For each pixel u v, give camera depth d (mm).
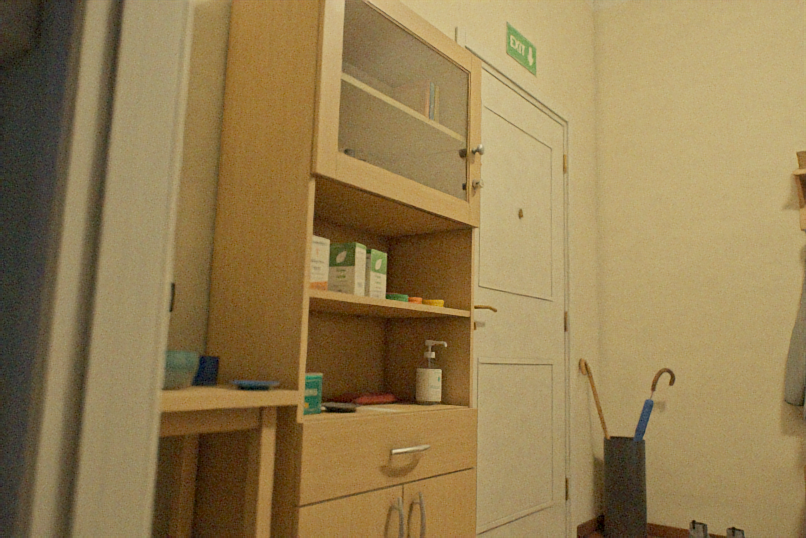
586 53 3682
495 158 2748
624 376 3441
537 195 3054
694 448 3187
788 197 3085
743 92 3271
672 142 3454
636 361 3414
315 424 1318
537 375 2930
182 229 1504
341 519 1360
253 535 1212
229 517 1386
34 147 867
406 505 1538
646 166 3521
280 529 1289
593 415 3413
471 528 1757
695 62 3437
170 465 1440
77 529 766
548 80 3232
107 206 822
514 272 2817
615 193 3607
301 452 1285
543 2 3246
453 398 1858
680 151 3422
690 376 3243
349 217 1800
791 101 3133
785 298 3036
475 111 1923
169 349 1457
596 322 3533
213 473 1437
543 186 3114
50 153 805
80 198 807
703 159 3345
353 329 1926
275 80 1492
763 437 3015
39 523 744
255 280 1439
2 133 943
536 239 3014
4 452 769
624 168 3595
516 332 2796
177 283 1484
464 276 1891
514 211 2855
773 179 3135
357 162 1477
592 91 3719
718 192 3279
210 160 1579
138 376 853
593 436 3394
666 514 3224
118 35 859
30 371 761
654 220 3456
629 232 3529
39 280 779
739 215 3205
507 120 2849
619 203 3585
